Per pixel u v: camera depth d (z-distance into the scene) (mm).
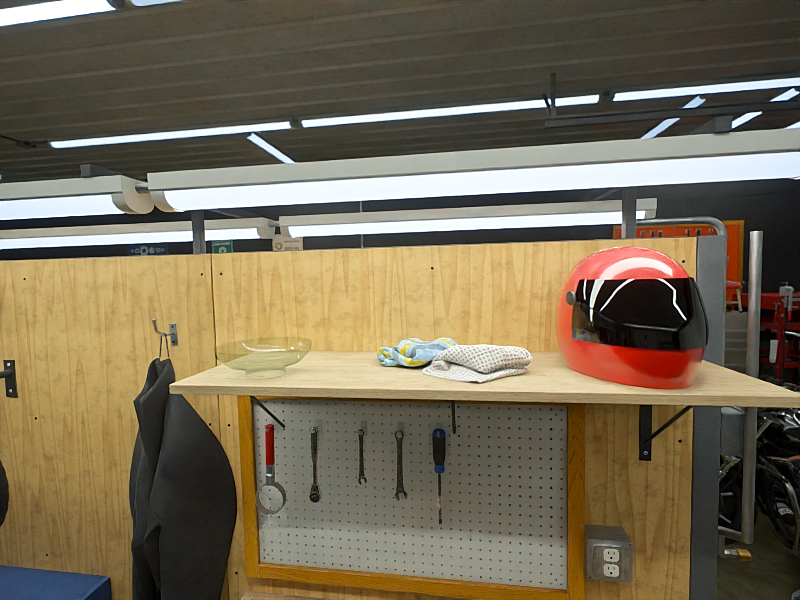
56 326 1177
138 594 1043
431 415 1003
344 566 1065
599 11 2058
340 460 1047
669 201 4218
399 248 1011
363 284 1031
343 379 757
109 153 4076
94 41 2183
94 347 1162
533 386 680
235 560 1138
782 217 4071
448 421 998
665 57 2489
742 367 3658
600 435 967
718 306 910
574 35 2234
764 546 2500
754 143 613
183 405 1061
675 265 686
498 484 989
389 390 687
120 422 1165
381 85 2765
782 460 2394
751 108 2488
